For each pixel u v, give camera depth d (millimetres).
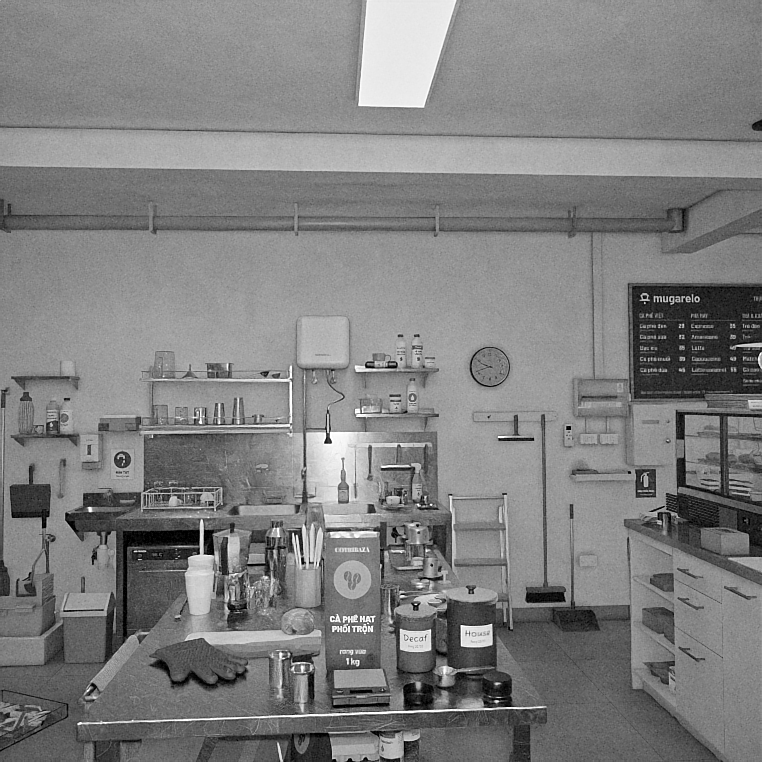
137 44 2506
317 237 4961
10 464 4777
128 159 3279
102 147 3273
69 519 4471
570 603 5004
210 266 4905
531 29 2421
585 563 4979
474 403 5000
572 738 3266
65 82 2800
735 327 5131
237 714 1525
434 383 4986
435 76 2701
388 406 4959
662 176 3451
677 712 3316
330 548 1766
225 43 2503
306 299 4943
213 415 4877
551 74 2757
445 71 2726
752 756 2720
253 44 2511
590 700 3677
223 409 4708
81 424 4816
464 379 5001
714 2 2263
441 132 3347
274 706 1564
